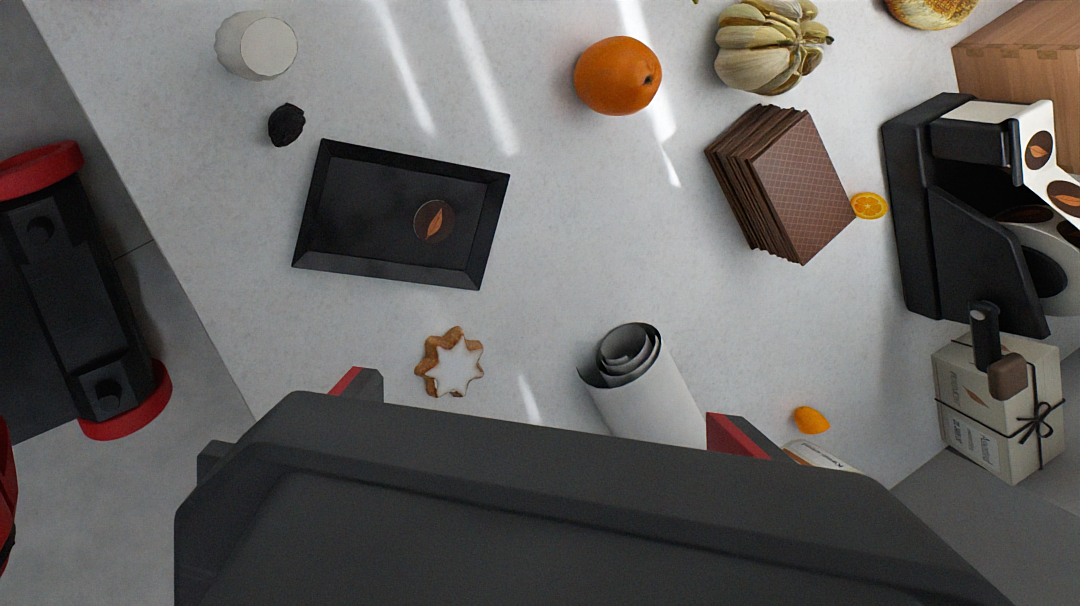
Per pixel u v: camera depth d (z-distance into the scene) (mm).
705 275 536
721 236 534
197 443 1452
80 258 1127
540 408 512
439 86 445
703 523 79
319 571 75
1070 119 519
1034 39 528
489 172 456
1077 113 513
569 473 91
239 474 100
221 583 73
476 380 492
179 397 1423
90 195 1304
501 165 468
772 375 576
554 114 473
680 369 545
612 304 515
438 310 473
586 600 70
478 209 465
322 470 96
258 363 442
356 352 461
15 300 1130
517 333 495
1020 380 532
